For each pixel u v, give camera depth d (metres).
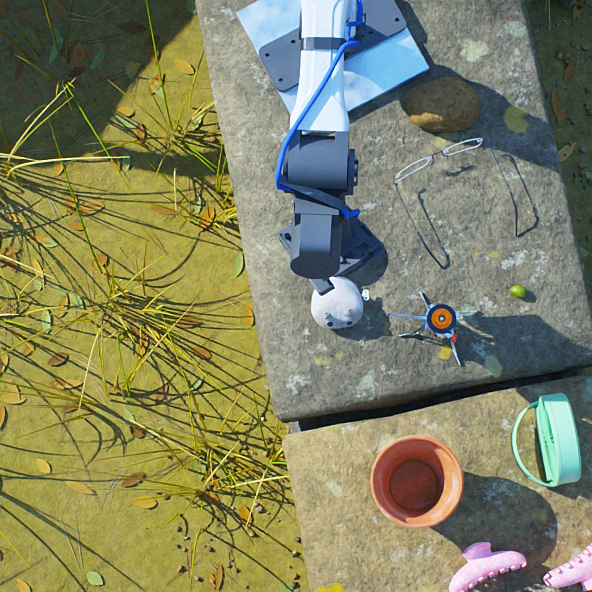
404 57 2.300
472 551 2.160
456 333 2.249
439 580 2.195
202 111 2.918
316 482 2.221
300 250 1.876
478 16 2.321
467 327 2.249
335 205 1.885
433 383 2.238
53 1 3.098
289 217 2.282
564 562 2.194
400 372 2.242
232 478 2.927
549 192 2.277
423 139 2.295
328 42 1.848
